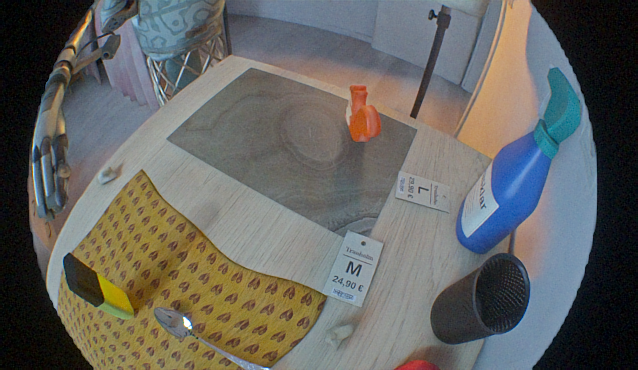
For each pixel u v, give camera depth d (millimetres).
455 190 364
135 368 202
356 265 300
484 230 270
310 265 301
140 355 216
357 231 324
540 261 223
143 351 220
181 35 510
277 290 282
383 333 258
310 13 2211
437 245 317
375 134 341
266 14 2409
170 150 387
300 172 369
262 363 235
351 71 1862
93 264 271
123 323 236
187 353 231
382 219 336
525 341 160
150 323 244
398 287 287
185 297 269
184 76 768
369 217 335
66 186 118
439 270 298
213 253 301
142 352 219
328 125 420
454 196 358
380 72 1881
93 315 228
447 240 320
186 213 329
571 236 164
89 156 1372
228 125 415
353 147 397
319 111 438
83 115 1631
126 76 1439
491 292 246
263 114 430
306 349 248
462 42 1589
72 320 204
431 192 358
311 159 382
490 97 819
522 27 458
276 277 290
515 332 196
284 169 371
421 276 294
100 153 1386
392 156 391
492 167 263
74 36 112
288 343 250
